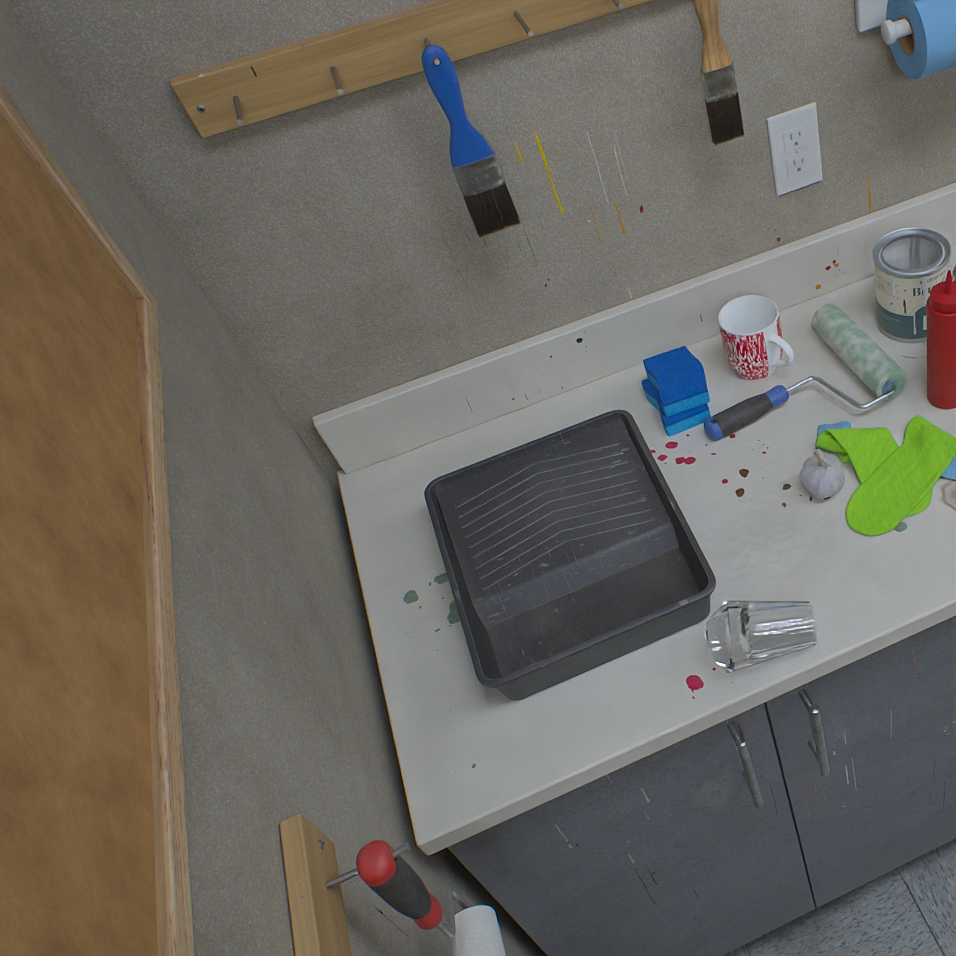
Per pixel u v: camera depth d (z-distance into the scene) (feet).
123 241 3.229
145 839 1.829
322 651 3.518
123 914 1.671
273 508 3.646
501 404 4.765
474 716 3.784
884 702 4.406
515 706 3.793
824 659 3.781
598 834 4.149
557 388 4.837
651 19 3.911
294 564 3.616
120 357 2.664
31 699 1.665
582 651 3.678
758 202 4.677
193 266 3.827
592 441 4.401
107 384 2.507
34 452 2.010
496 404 4.753
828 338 4.761
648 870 4.561
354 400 4.502
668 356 4.693
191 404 3.228
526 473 4.327
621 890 4.585
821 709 4.214
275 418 4.208
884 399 4.574
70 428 2.209
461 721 3.777
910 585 3.949
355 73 3.554
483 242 4.248
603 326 4.705
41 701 1.690
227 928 2.087
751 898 5.280
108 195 3.271
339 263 4.053
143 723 1.994
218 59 3.407
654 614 3.731
